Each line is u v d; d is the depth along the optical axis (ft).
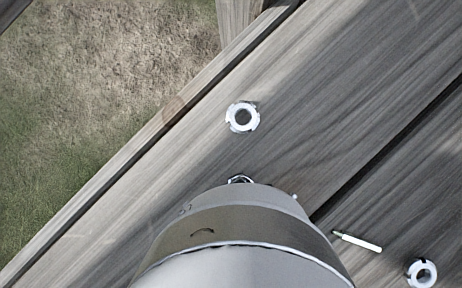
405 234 0.609
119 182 0.614
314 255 0.184
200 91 1.029
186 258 0.170
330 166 0.604
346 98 0.597
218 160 0.607
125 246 0.619
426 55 0.590
